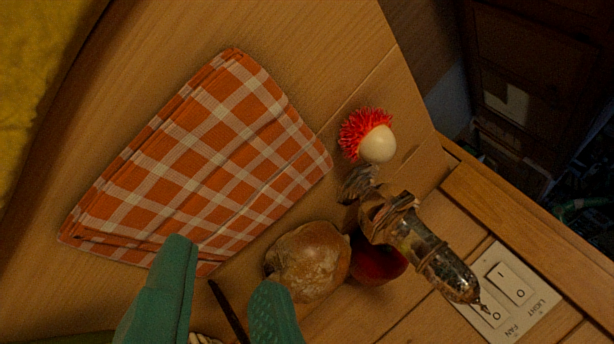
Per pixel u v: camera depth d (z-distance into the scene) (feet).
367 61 0.741
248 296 1.188
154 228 0.607
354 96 0.798
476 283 0.796
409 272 1.605
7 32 0.307
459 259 0.835
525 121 6.685
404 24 4.937
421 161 1.312
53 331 0.696
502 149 9.037
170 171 0.553
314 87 0.700
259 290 0.397
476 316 1.360
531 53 4.680
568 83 4.540
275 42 0.569
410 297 1.564
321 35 0.617
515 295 1.289
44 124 0.422
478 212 1.467
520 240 1.333
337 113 0.803
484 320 1.337
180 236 0.346
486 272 1.393
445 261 0.830
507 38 4.848
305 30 0.588
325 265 0.968
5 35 0.307
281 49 0.587
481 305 0.792
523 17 4.177
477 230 1.486
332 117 0.804
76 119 0.447
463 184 1.542
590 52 3.680
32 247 0.529
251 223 0.774
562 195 10.357
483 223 1.443
